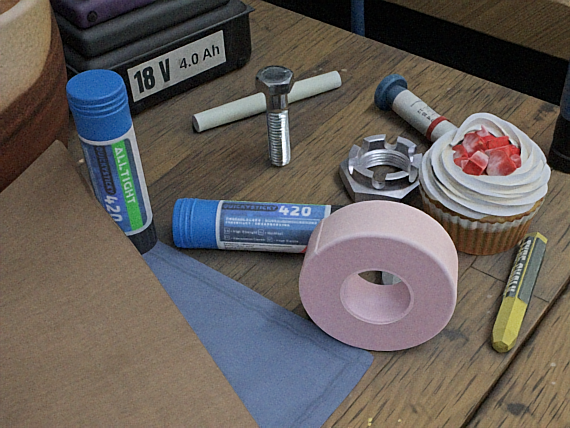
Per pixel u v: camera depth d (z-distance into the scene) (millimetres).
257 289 413
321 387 370
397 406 365
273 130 464
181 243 421
